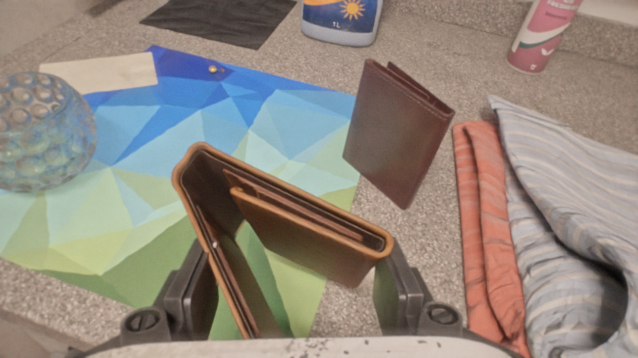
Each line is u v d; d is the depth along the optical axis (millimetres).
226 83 457
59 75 435
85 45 484
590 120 491
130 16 548
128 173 346
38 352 649
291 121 421
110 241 297
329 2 510
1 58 447
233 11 588
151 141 378
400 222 343
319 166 378
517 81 539
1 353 573
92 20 530
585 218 240
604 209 324
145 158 361
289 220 147
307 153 389
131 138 377
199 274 127
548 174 321
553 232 287
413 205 358
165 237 305
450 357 79
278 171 367
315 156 387
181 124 399
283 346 80
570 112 499
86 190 328
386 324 137
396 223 341
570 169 351
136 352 78
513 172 352
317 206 157
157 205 325
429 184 379
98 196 325
